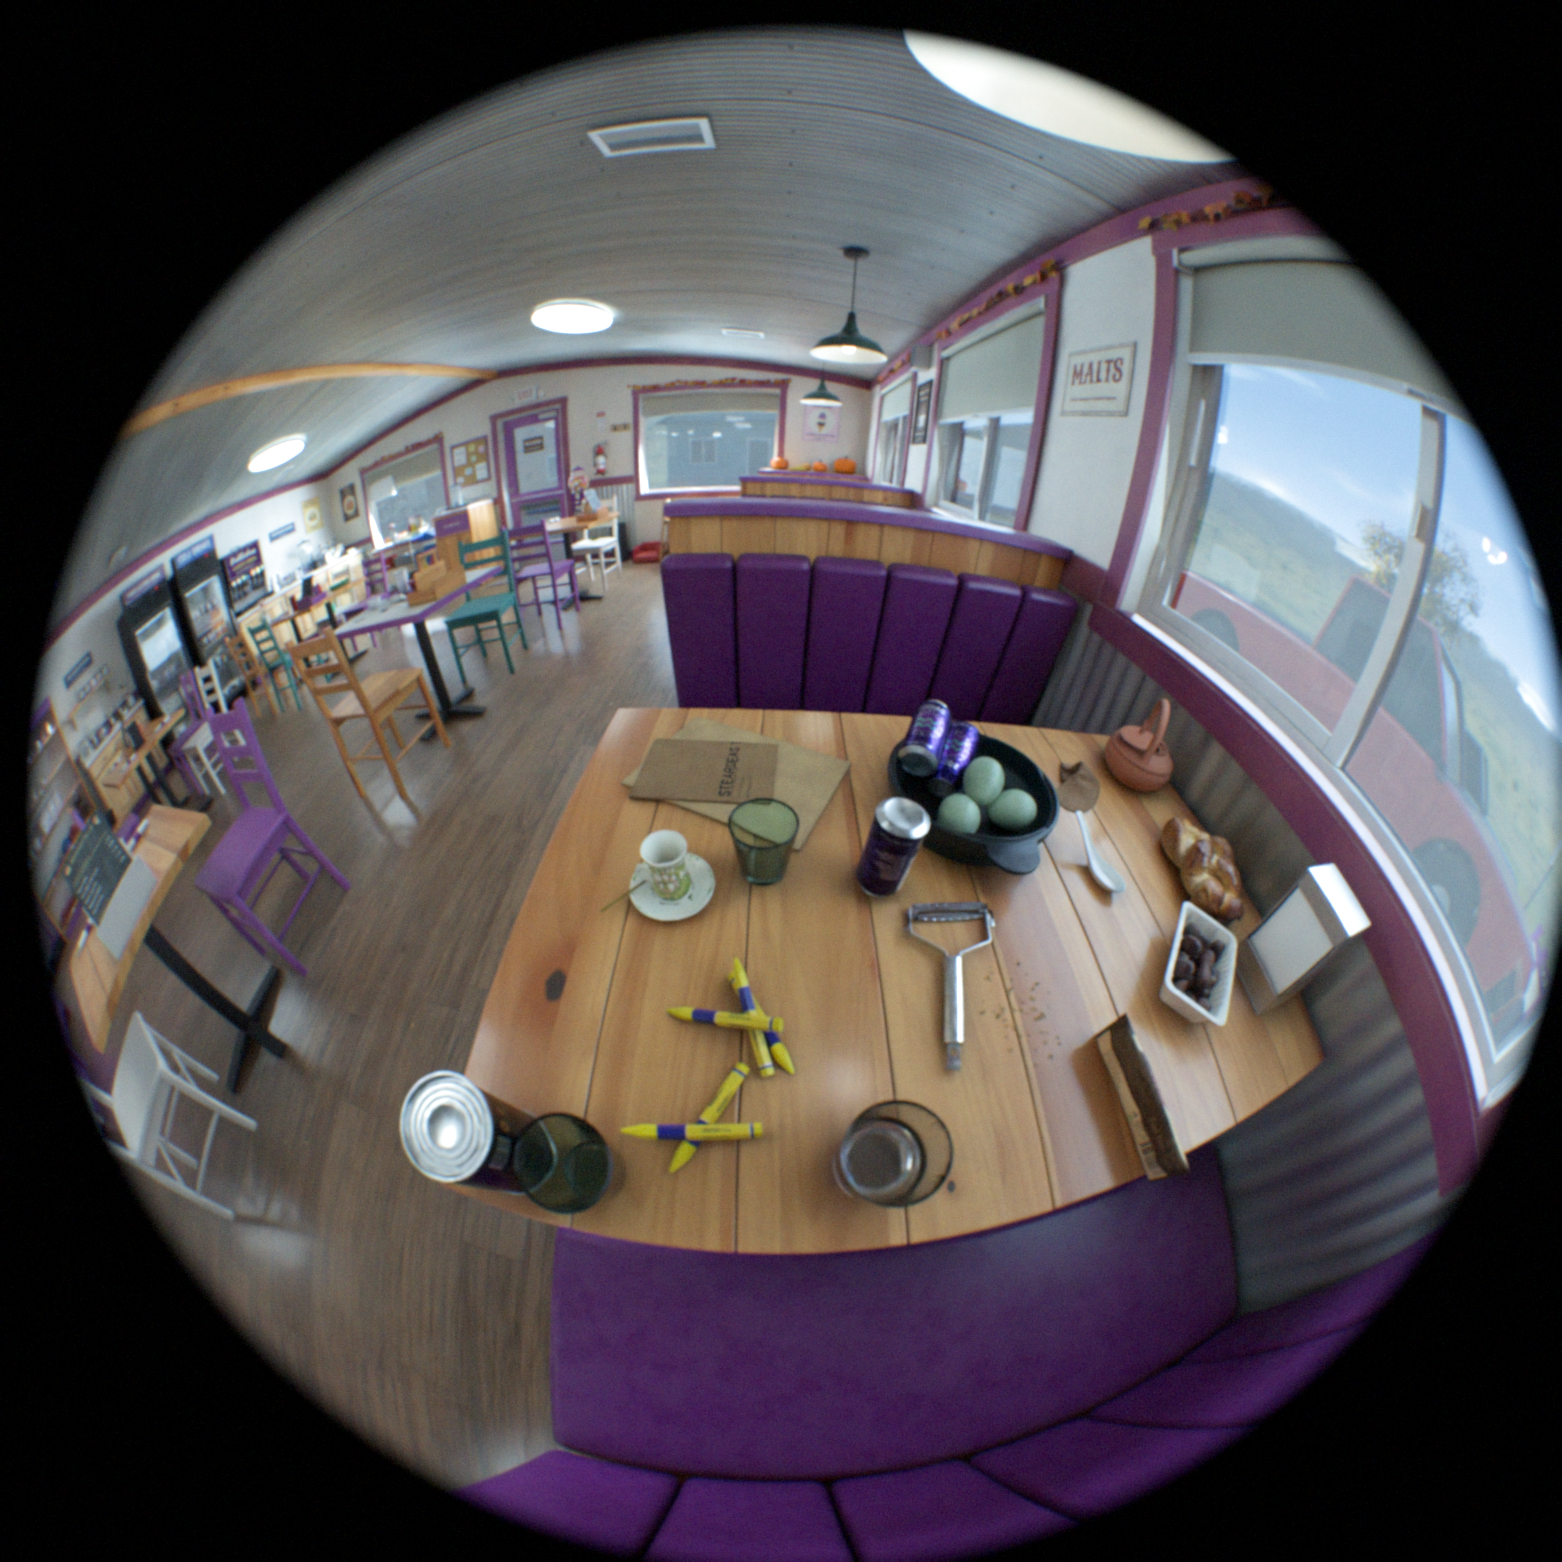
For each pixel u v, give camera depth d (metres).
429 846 1.449
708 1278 0.381
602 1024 0.399
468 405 3.269
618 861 0.554
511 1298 0.471
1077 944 0.490
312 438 1.897
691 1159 0.310
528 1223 0.636
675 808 0.633
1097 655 1.030
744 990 0.413
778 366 3.528
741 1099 0.357
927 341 1.889
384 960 1.063
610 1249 0.392
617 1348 0.272
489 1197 0.243
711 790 0.653
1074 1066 0.374
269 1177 0.364
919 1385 0.247
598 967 0.442
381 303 0.647
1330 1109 0.251
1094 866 0.577
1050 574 1.138
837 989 0.447
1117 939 0.493
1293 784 0.456
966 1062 0.387
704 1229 0.263
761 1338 0.316
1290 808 0.462
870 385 3.643
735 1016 0.389
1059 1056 0.385
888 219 0.705
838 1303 0.362
